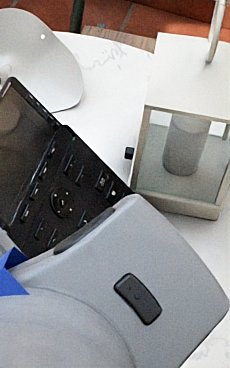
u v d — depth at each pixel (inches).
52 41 38.83
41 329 9.49
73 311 11.12
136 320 12.13
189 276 12.46
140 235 12.32
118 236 12.22
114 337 11.34
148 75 40.91
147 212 12.44
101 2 86.56
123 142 38.12
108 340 11.08
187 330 12.37
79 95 38.95
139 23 85.11
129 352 11.96
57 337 9.32
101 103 39.46
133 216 12.34
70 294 11.83
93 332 10.93
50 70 39.16
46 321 10.55
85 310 11.46
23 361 8.21
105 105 39.41
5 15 37.83
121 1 86.95
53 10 85.11
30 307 10.89
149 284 12.25
